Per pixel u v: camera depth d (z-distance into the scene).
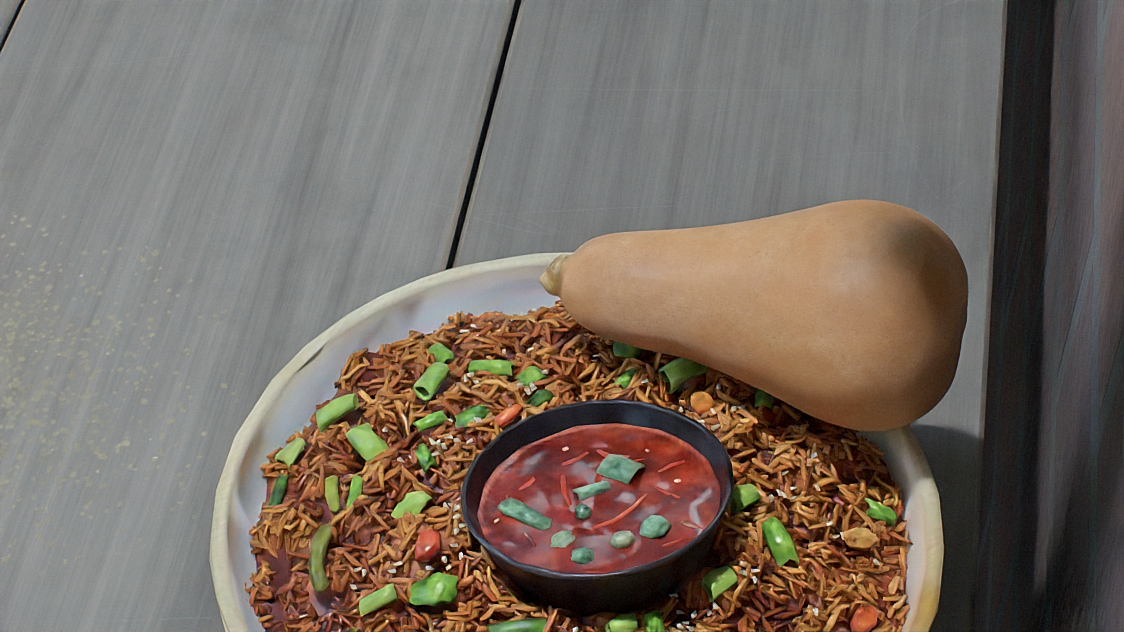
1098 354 0.767
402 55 0.914
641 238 0.710
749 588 0.675
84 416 0.796
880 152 0.882
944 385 0.691
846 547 0.699
